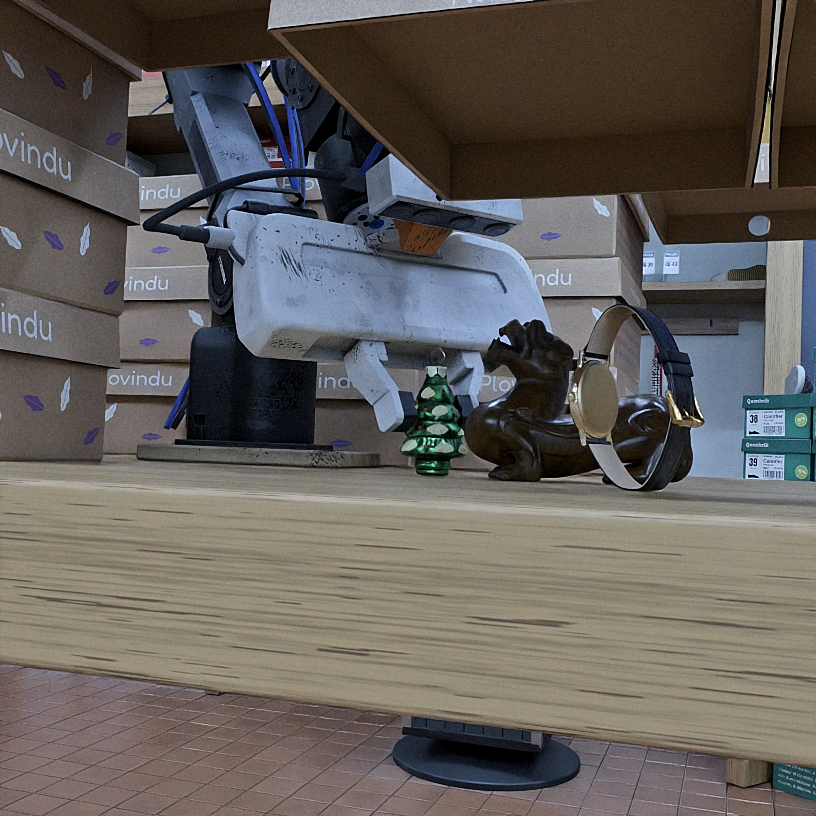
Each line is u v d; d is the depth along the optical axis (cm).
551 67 38.8
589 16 34.2
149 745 264.7
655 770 260.2
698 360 351.2
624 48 36.8
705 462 348.7
